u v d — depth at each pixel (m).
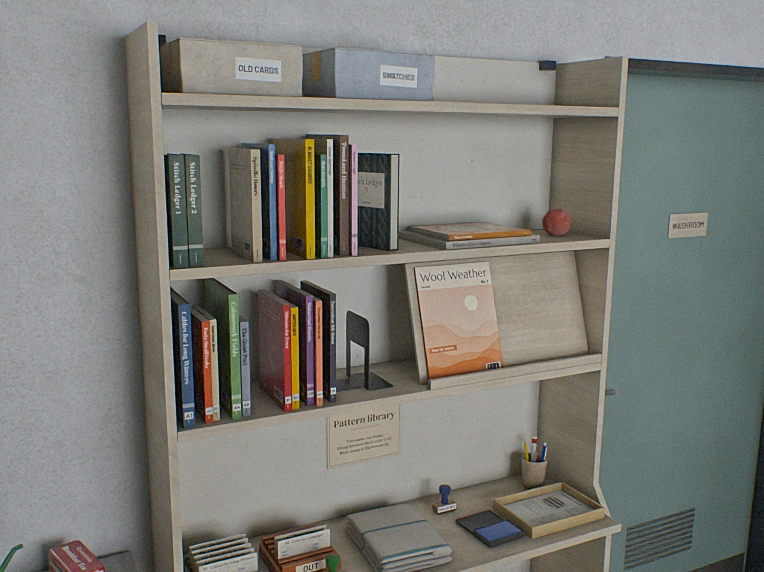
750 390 2.877
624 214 2.422
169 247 1.447
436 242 1.724
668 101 2.421
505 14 1.933
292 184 1.581
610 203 1.883
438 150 1.901
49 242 1.540
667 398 2.672
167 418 1.457
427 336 1.779
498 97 1.954
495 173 1.992
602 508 1.956
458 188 1.948
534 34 1.984
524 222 2.064
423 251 1.663
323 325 1.640
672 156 2.472
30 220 1.517
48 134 1.504
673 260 2.561
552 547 1.841
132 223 1.608
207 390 1.505
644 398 2.618
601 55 2.097
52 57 1.483
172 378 1.448
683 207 2.537
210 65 1.405
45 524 1.638
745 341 2.811
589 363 1.938
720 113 2.537
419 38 1.835
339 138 1.547
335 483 1.940
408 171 1.873
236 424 1.525
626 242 2.448
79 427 1.634
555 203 2.067
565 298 1.983
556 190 2.059
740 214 2.673
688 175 2.521
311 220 1.532
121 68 1.543
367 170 1.677
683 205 2.536
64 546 1.589
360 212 1.711
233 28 1.630
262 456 1.832
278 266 1.505
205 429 1.497
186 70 1.388
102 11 1.508
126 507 1.713
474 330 1.838
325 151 1.538
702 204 2.576
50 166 1.516
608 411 2.549
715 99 2.515
